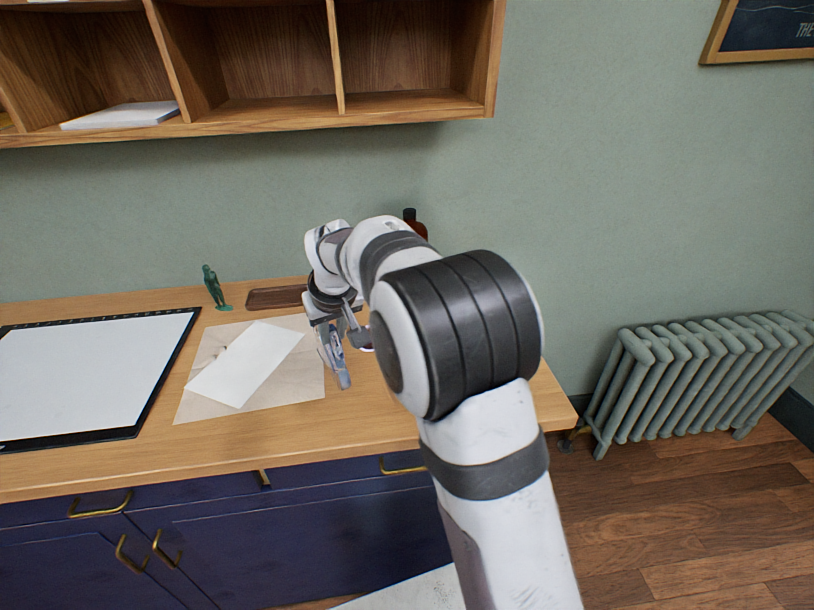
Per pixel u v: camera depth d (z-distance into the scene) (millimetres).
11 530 689
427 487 777
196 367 766
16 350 818
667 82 883
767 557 1212
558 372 1469
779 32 842
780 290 1349
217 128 594
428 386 152
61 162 827
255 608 1074
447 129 885
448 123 878
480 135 903
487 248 1093
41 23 616
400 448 631
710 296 1323
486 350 149
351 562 957
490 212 1026
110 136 583
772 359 1252
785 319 1268
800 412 1522
